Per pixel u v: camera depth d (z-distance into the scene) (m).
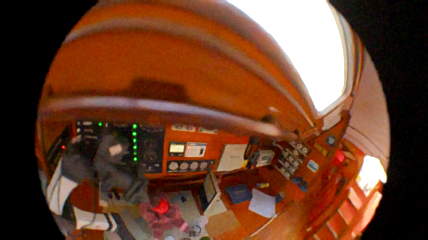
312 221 1.214
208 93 0.152
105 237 0.187
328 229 0.662
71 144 0.085
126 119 0.083
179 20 0.056
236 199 0.745
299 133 0.353
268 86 0.153
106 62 0.061
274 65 0.115
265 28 0.072
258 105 0.197
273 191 0.953
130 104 0.079
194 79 0.125
